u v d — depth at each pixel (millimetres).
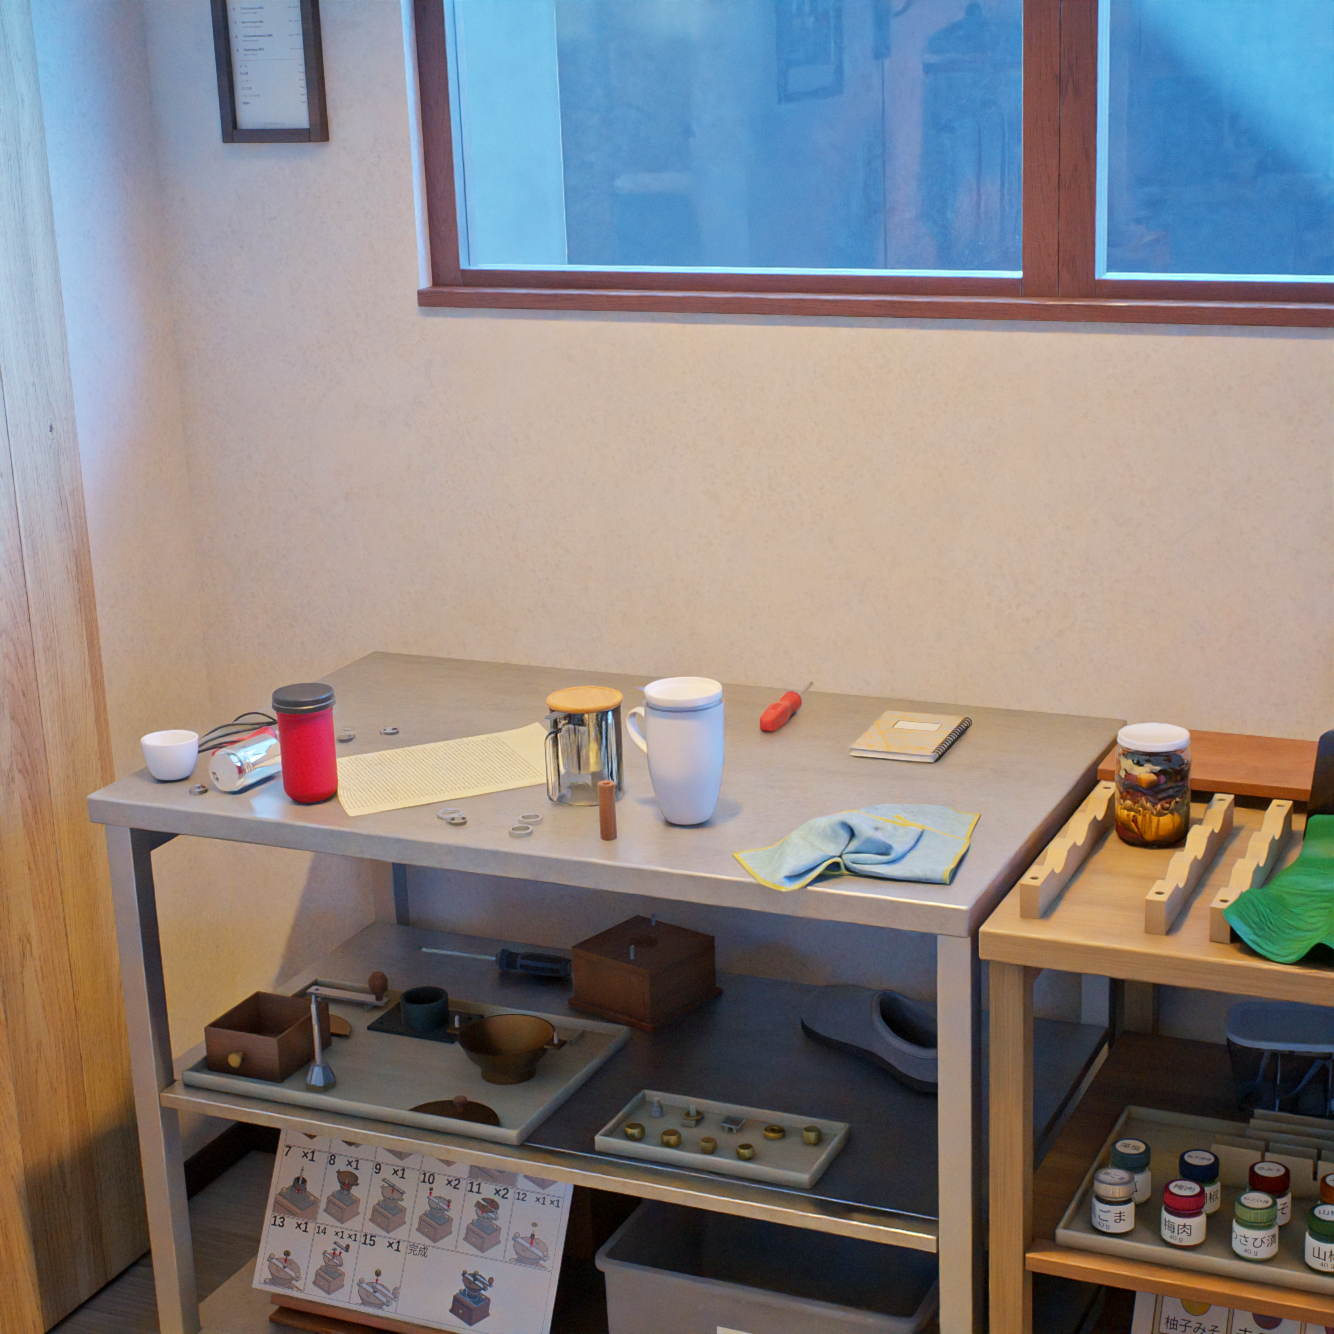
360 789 2721
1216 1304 2339
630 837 2536
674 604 3088
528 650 3199
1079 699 2893
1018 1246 2414
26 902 3030
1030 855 2507
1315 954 2220
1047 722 2867
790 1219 2520
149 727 3320
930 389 2865
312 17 3055
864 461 2925
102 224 3138
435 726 2945
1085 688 2886
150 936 2809
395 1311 2933
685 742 2514
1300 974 2188
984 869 2407
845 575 2977
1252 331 2688
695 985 3018
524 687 3094
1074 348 2778
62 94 3043
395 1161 2977
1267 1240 2360
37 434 2976
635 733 2604
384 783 2738
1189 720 2842
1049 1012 3023
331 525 3276
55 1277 3147
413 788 2716
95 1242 3220
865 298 2857
